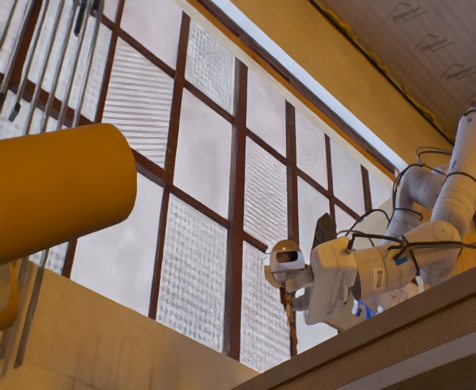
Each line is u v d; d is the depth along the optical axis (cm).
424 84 381.5
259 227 236.4
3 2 188.0
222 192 228.3
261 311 218.4
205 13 241.2
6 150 43.4
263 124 267.0
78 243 173.2
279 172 261.4
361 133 323.3
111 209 49.9
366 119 323.4
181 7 237.0
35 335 143.4
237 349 196.4
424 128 379.5
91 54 181.9
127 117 207.1
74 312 152.9
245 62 255.2
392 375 65.5
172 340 171.7
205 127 236.1
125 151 50.8
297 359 78.4
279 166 263.3
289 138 273.2
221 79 256.8
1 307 54.4
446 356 61.0
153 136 212.8
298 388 76.9
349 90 322.0
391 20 352.0
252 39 281.8
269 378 81.7
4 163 42.5
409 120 366.8
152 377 162.2
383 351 67.9
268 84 283.3
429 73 377.6
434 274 104.3
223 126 244.9
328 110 311.0
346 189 298.3
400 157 336.1
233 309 202.1
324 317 108.5
